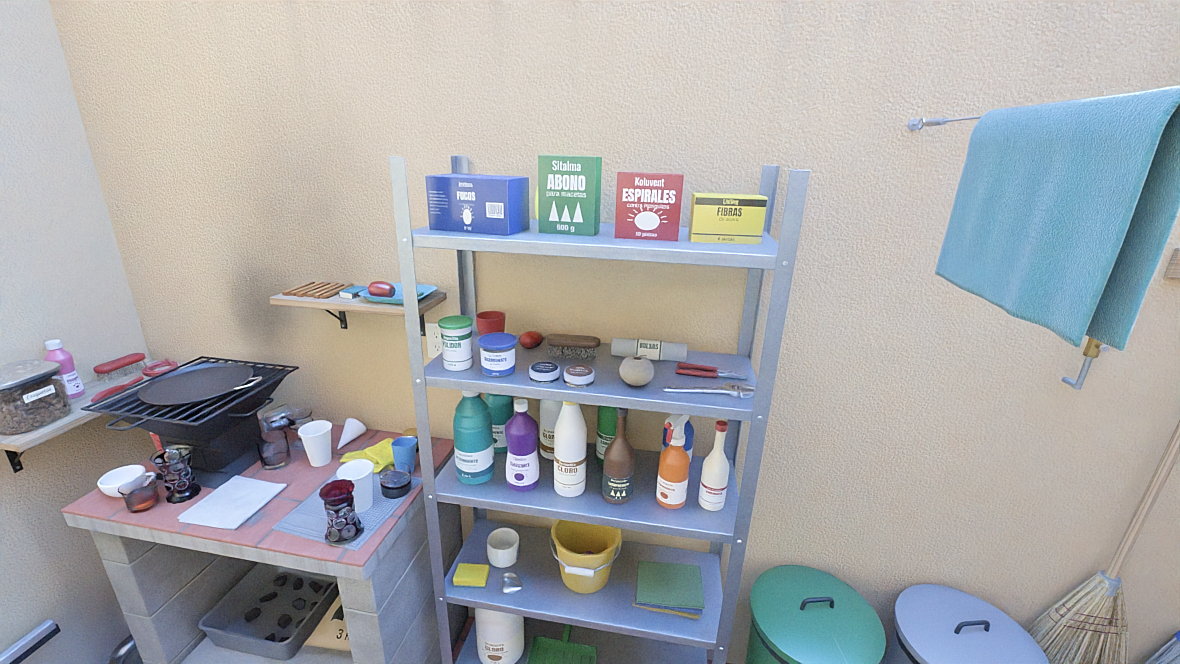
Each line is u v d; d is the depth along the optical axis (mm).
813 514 1520
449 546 1680
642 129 1244
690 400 1115
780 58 1142
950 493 1421
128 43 1403
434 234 1088
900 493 1447
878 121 1149
